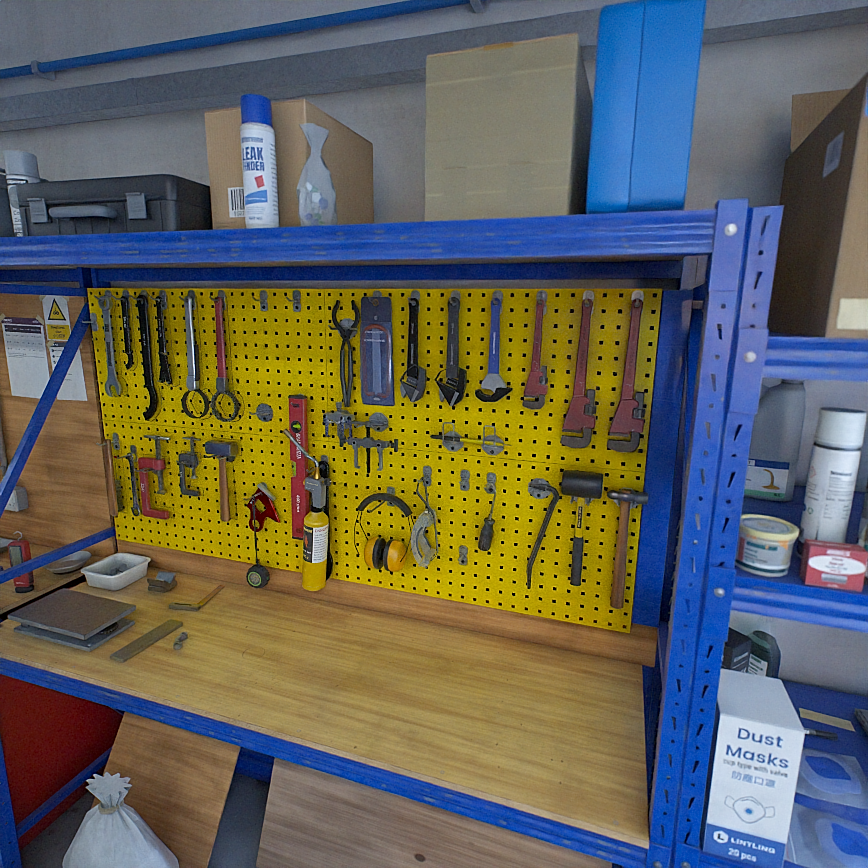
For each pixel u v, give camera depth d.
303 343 1.638
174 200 1.126
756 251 0.783
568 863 1.593
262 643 1.587
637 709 1.344
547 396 1.436
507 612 1.614
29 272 1.989
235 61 1.643
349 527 1.712
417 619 1.719
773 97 1.246
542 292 1.387
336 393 1.635
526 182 0.900
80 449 2.048
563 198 0.886
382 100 1.526
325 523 1.644
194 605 1.763
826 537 0.913
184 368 1.798
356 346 1.585
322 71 1.489
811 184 0.901
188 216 1.158
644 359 1.343
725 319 0.812
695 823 0.980
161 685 1.405
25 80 1.904
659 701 1.583
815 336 0.811
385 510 1.659
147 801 1.959
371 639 1.613
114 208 1.160
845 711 1.352
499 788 1.114
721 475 0.855
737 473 0.847
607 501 1.438
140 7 1.710
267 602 1.810
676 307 1.299
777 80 1.237
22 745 1.878
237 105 1.669
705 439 0.852
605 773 1.155
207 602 1.806
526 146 0.890
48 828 1.990
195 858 1.847
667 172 0.830
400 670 1.475
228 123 1.147
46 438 2.094
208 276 1.749
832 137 0.815
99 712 2.153
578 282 1.453
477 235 0.904
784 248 1.033
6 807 1.746
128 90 1.691
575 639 1.562
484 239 0.901
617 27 0.815
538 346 1.392
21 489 2.169
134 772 2.010
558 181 0.883
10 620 1.690
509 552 1.555
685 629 0.919
